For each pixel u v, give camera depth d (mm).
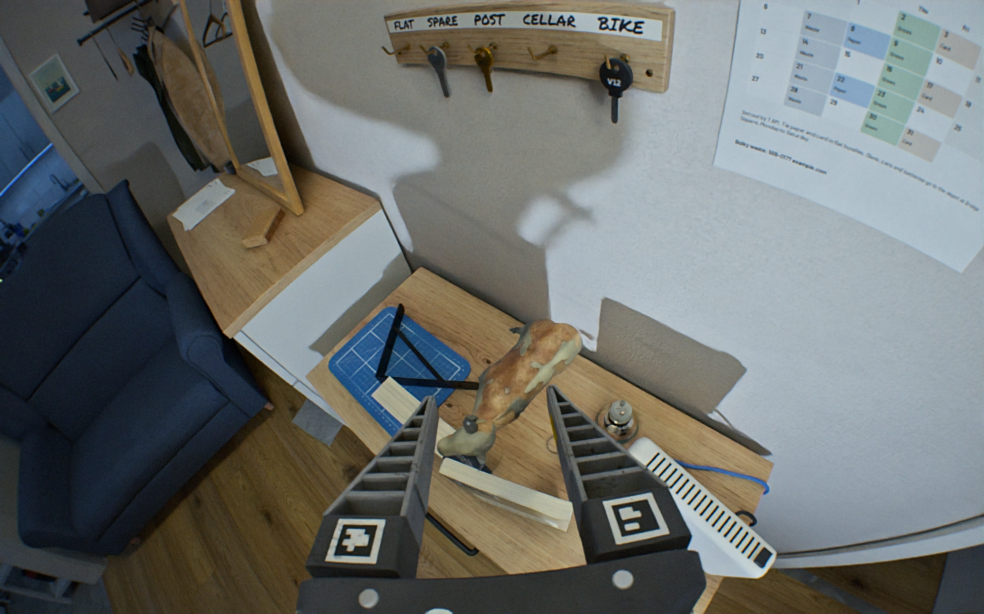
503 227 506
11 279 768
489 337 641
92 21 760
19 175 1849
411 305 710
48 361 934
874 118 149
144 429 1017
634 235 363
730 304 338
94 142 1108
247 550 1116
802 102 176
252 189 824
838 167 186
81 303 1019
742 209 262
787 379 346
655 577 83
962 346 176
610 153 311
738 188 252
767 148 214
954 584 566
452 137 431
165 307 1316
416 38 322
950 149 122
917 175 147
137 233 1046
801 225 234
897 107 134
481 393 200
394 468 148
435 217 611
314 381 630
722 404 459
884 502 338
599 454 152
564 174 365
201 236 733
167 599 959
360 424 568
